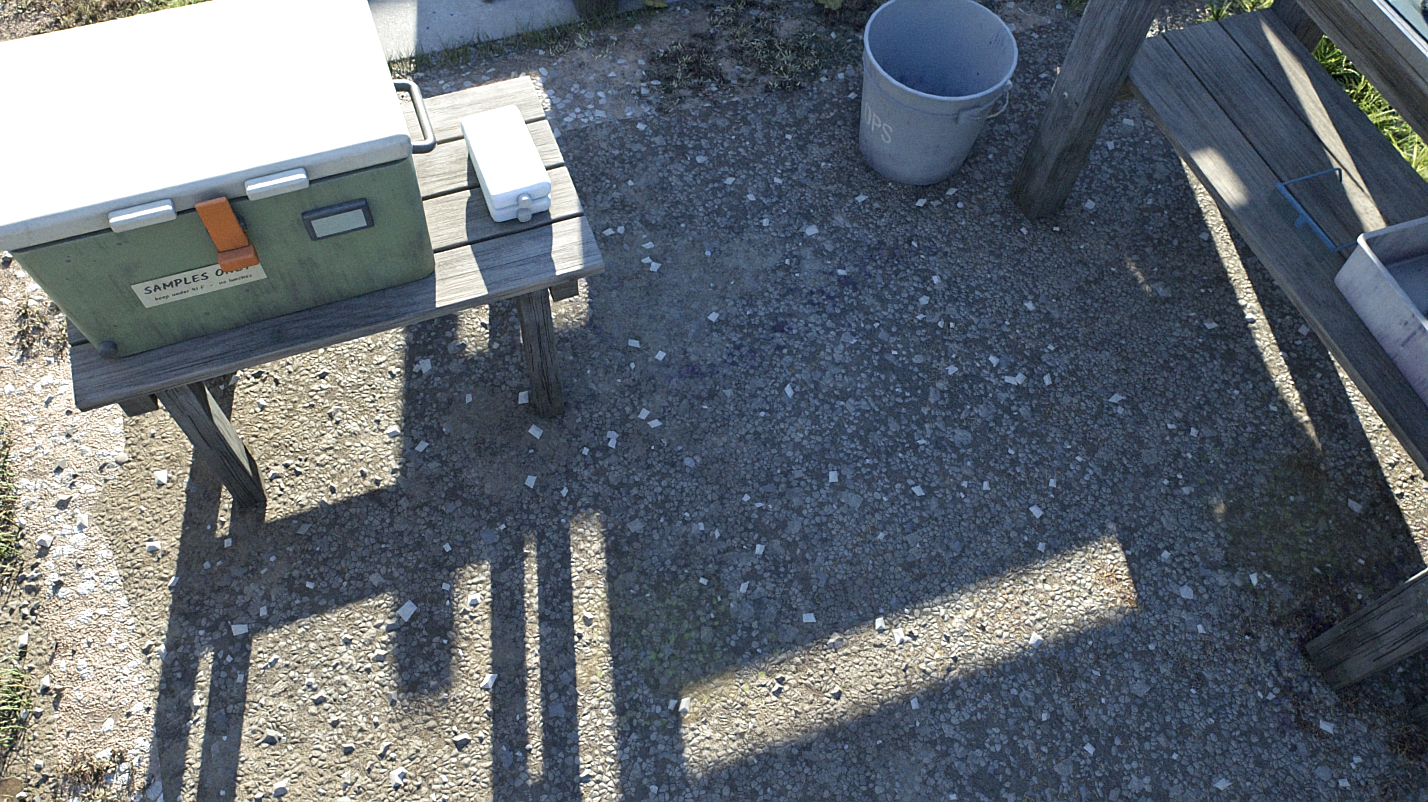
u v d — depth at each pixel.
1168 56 1.963
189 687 1.676
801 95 2.372
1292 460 1.968
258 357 1.494
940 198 2.242
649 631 1.754
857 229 2.190
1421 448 1.574
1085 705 1.726
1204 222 2.242
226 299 1.454
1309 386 2.051
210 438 1.640
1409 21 1.280
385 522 1.827
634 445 1.922
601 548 1.822
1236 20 2.021
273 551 1.793
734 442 1.934
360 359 1.984
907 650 1.758
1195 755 1.695
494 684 1.700
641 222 2.174
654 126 2.305
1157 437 1.979
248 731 1.647
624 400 1.967
